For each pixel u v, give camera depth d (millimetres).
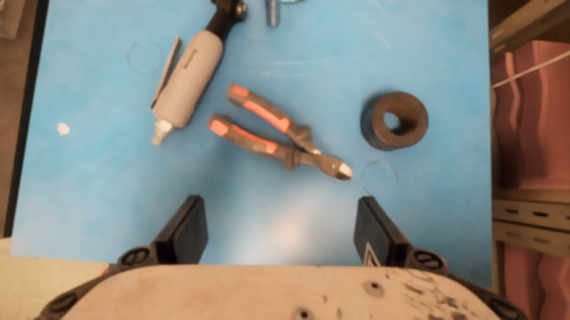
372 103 316
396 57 322
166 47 324
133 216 304
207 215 304
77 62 323
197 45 281
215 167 309
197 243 118
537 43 370
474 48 322
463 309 51
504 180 416
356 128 313
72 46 325
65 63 323
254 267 61
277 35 325
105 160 311
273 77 320
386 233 95
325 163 297
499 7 639
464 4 328
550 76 364
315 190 306
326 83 319
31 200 306
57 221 304
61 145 313
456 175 307
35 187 308
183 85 277
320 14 328
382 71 320
